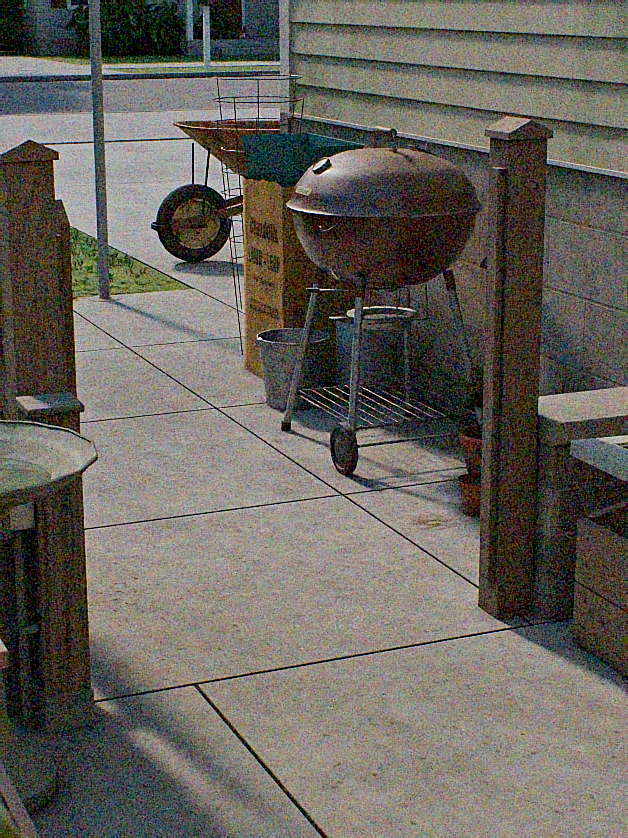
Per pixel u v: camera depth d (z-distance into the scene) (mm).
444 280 4786
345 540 4110
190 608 3663
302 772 2897
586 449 3295
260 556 3996
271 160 5821
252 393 5598
